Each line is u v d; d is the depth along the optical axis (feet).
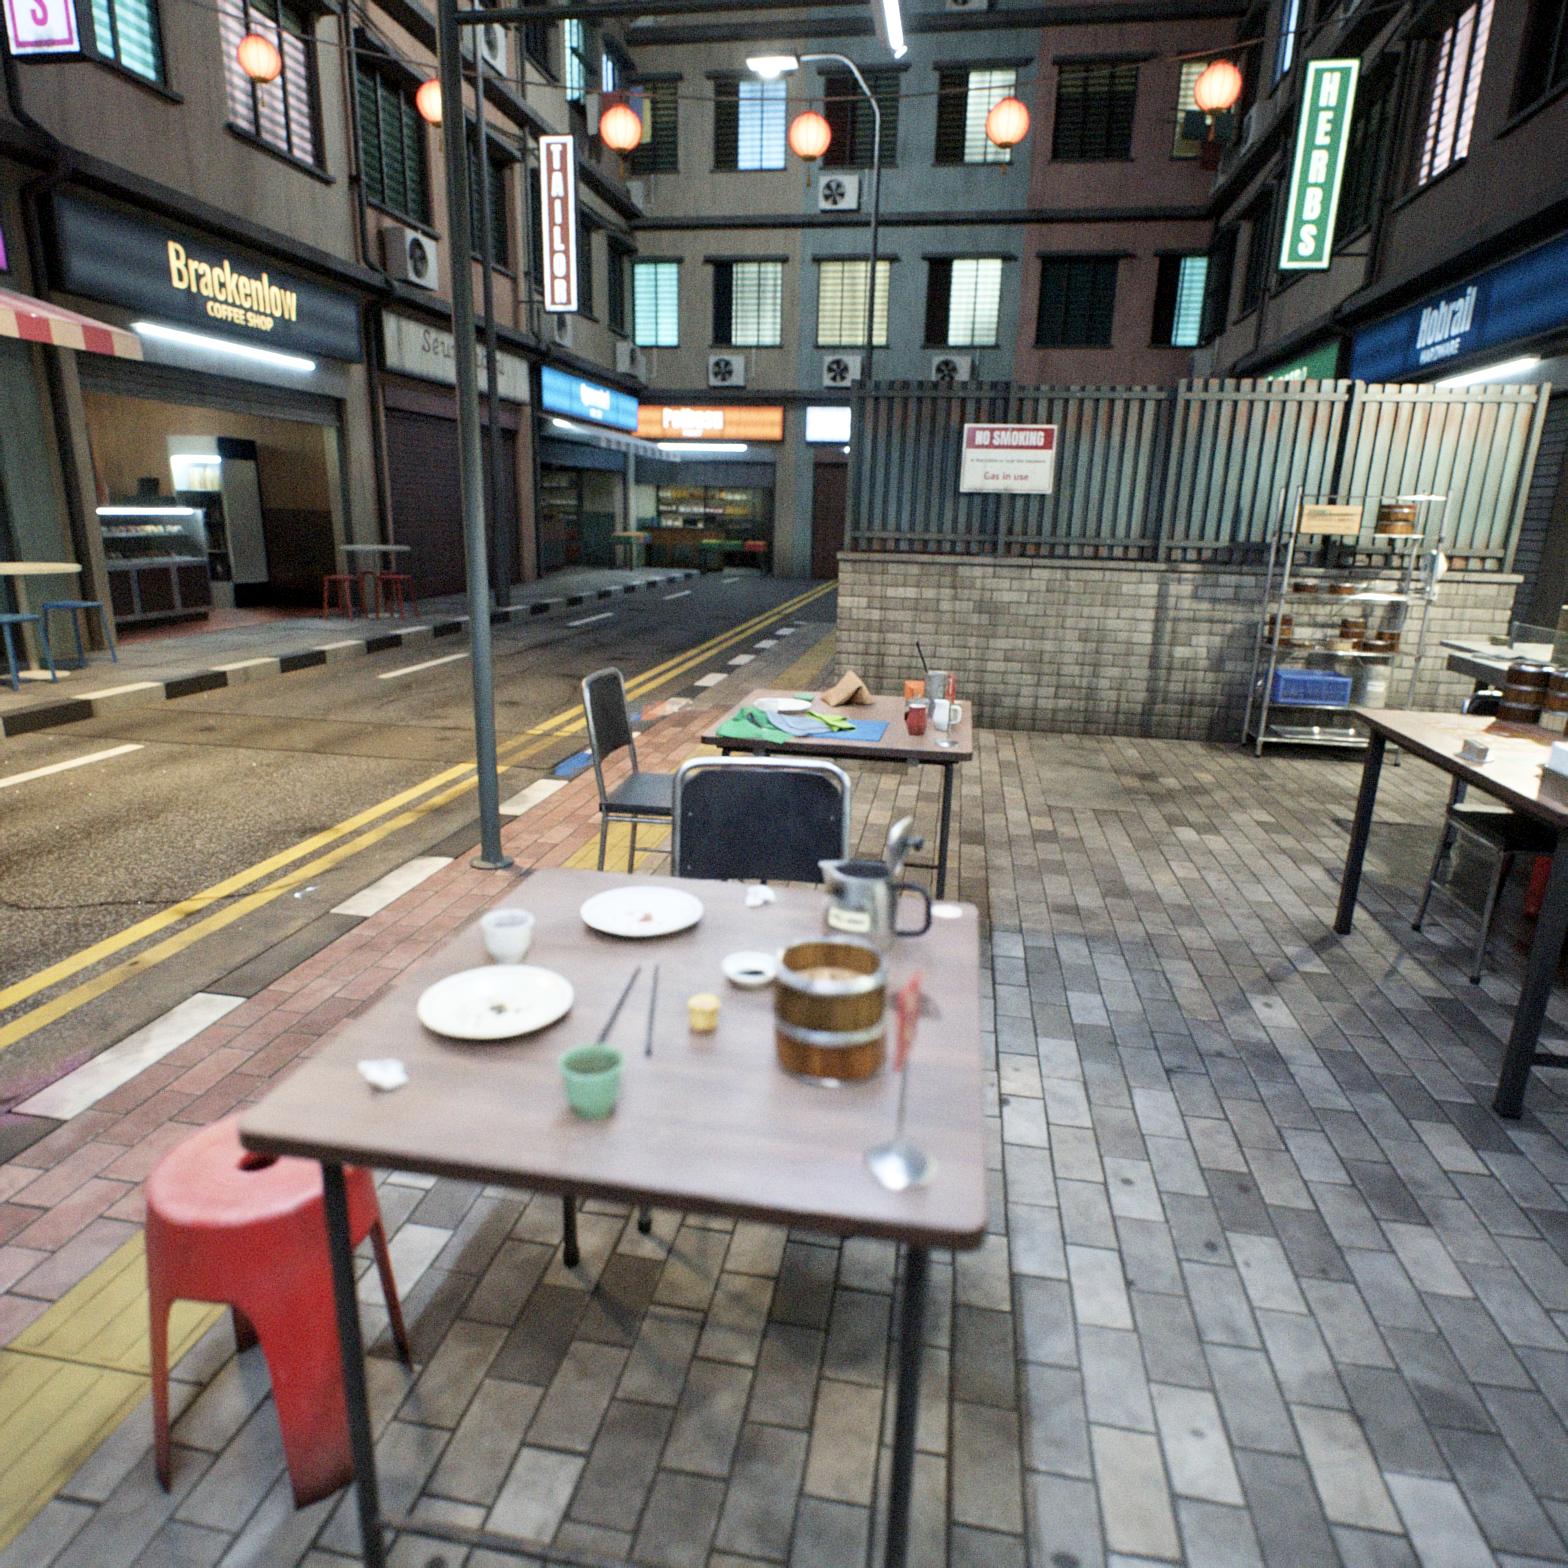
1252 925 11.678
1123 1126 7.757
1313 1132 7.745
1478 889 13.058
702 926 5.032
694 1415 5.188
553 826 14.606
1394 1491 4.879
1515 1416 5.307
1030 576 21.076
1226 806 16.541
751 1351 5.594
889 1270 6.214
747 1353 5.580
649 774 11.462
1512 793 7.855
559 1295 5.945
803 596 54.676
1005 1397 5.346
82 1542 4.479
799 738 9.237
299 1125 3.352
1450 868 13.854
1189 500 20.572
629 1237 6.439
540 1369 5.433
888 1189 3.113
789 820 7.253
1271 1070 8.600
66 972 9.755
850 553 21.522
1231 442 20.137
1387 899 12.619
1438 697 20.339
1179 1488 4.869
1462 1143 7.660
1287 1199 6.971
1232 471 20.233
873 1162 3.199
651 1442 5.030
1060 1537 4.617
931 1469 4.932
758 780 7.233
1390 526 18.766
